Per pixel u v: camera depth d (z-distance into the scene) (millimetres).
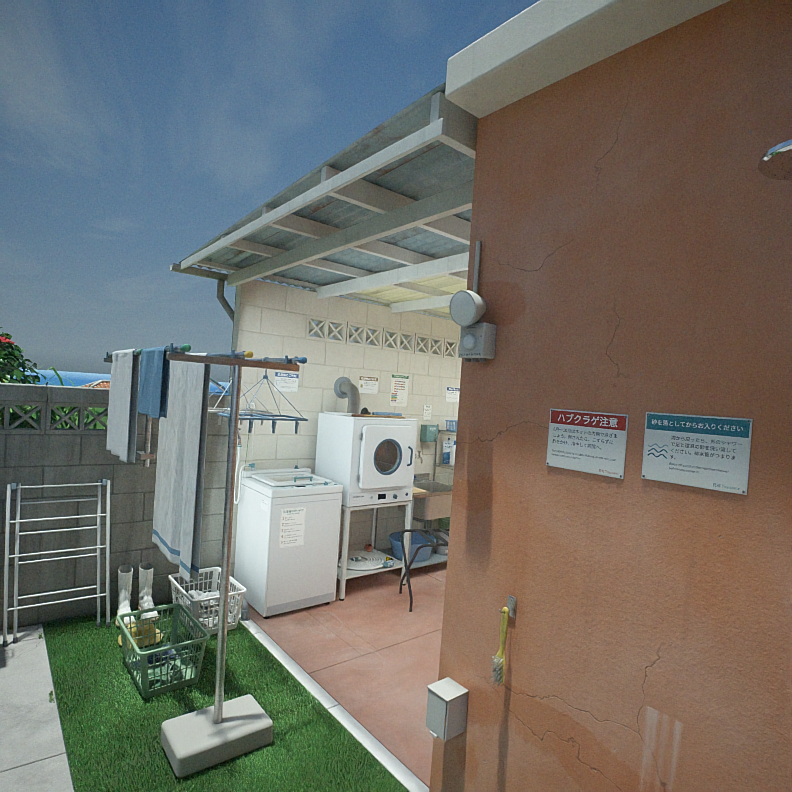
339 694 2577
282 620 3367
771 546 952
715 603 1023
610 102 1257
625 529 1183
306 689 2614
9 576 2921
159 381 2103
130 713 2298
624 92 1228
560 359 1343
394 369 4726
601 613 1217
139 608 3307
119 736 2137
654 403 1145
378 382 4614
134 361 2618
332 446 3946
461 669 1562
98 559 3114
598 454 1243
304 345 4113
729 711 988
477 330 1498
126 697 2414
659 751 1089
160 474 2929
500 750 1428
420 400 4955
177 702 2392
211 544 3706
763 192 987
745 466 992
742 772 961
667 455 1113
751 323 998
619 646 1177
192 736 2021
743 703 970
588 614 1244
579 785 1232
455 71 1479
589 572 1248
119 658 2753
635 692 1140
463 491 1594
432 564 4726
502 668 1393
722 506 1024
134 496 3352
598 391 1254
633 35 1179
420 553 4408
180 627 3173
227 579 2114
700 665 1037
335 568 3670
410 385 4862
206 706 2405
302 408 4131
